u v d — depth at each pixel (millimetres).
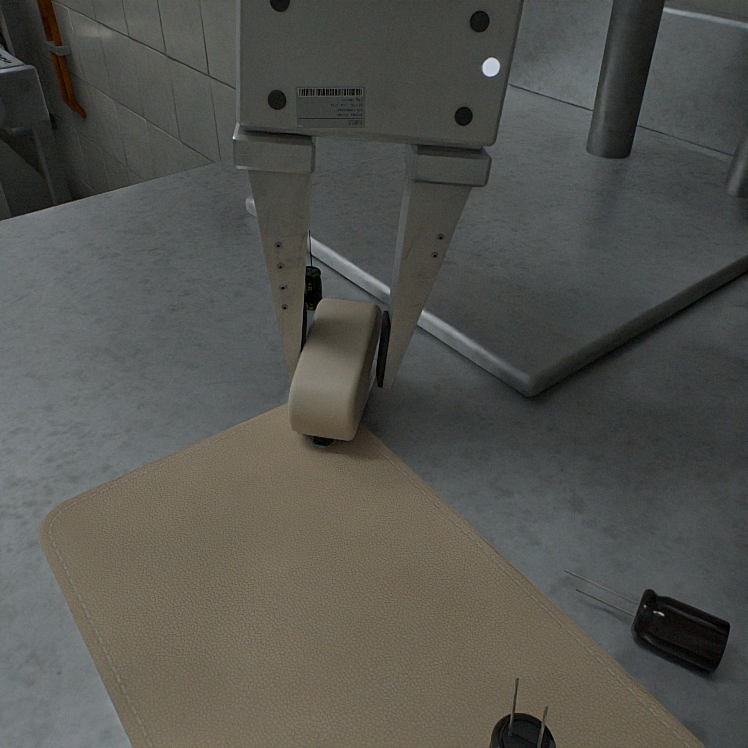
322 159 566
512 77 703
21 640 245
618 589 260
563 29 640
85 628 244
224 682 229
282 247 283
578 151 546
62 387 348
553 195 487
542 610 249
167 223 481
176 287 419
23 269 434
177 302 407
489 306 381
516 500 292
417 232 284
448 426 327
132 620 246
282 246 283
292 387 298
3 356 367
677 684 233
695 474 304
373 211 468
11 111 1136
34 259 444
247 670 232
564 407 337
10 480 301
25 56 1779
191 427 326
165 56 1320
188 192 519
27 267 436
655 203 477
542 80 677
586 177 509
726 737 220
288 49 236
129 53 1436
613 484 299
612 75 505
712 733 221
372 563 264
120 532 276
